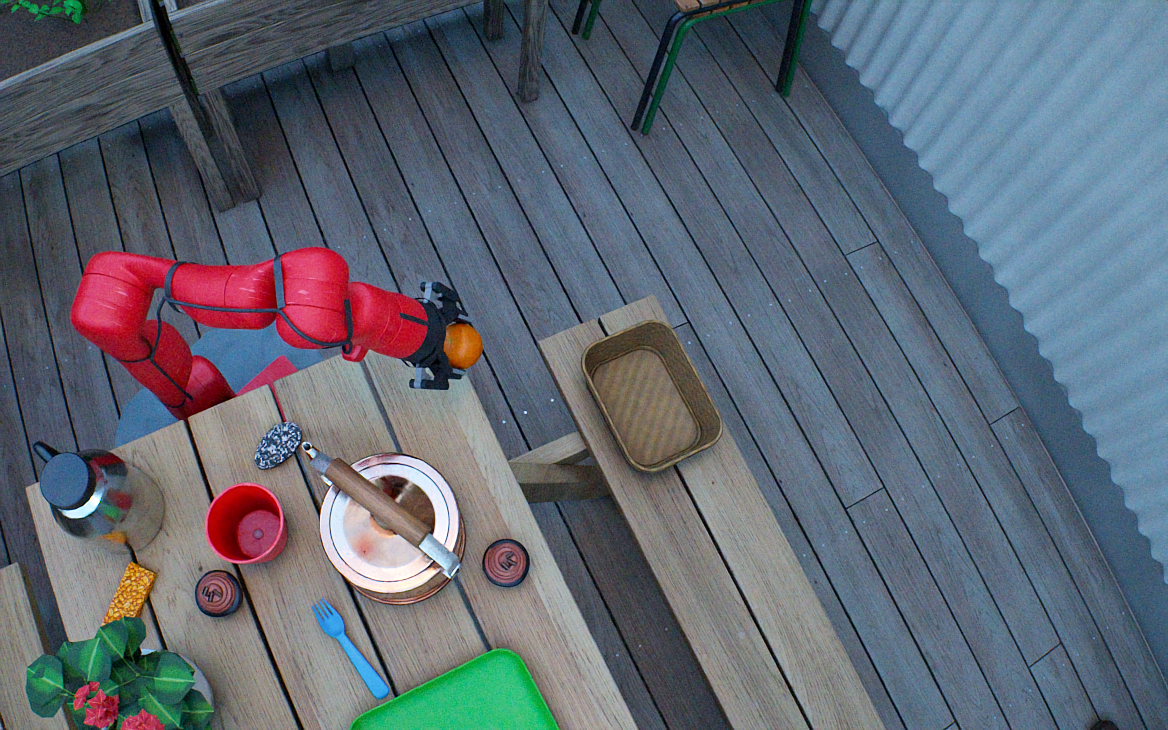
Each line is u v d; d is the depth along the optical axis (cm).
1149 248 162.2
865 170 241.1
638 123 227.3
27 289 198.0
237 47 164.9
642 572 192.3
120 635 85.3
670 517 151.7
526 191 224.5
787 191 234.8
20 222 204.3
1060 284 192.5
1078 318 189.7
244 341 169.6
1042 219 190.1
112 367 193.8
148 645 106.0
